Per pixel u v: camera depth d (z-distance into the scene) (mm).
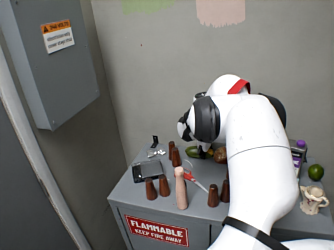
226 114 434
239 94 527
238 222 301
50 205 896
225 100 468
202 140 495
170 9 942
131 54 1112
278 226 753
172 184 1026
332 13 738
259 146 333
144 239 1074
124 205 971
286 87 939
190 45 996
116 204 989
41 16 680
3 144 685
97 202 1220
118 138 1399
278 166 314
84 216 1113
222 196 888
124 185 1054
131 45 1088
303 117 975
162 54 1061
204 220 847
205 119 454
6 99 674
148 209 926
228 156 379
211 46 967
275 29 841
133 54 1109
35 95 727
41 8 675
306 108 950
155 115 1247
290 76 910
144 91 1195
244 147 346
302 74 887
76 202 1053
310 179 921
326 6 734
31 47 661
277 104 463
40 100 730
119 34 1078
